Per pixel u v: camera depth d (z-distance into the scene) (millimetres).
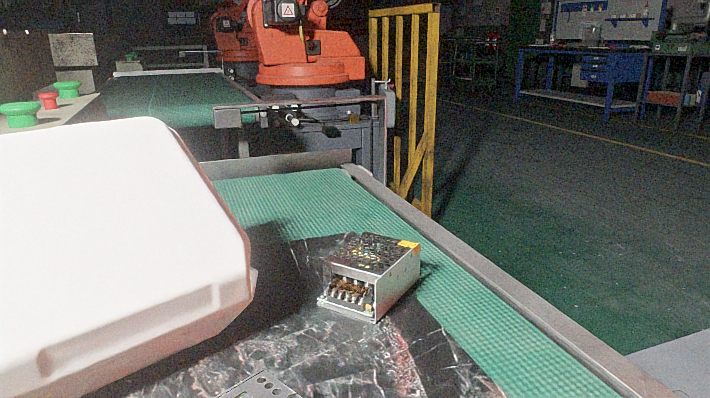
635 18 5694
